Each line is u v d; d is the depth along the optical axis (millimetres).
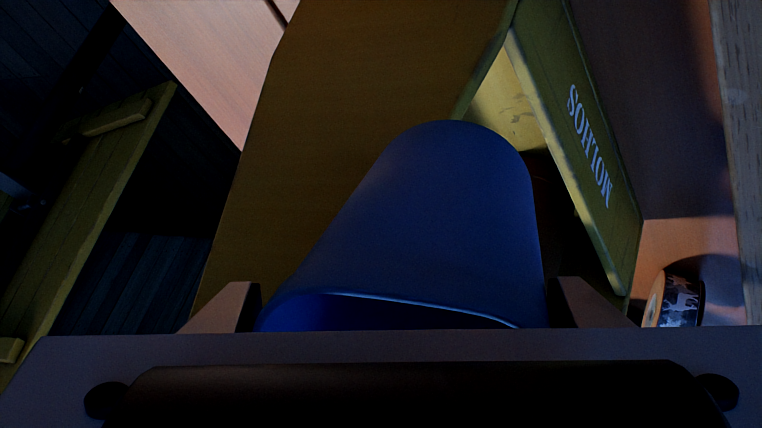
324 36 372
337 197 303
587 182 421
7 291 1571
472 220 173
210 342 115
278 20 478
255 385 76
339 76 348
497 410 70
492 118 477
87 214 1509
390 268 152
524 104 456
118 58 2419
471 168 198
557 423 69
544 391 73
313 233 298
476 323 223
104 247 3725
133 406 73
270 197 322
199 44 527
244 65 531
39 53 2554
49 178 1689
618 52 408
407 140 218
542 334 114
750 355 108
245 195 330
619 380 75
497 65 435
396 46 342
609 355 110
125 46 2347
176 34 526
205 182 2982
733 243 521
